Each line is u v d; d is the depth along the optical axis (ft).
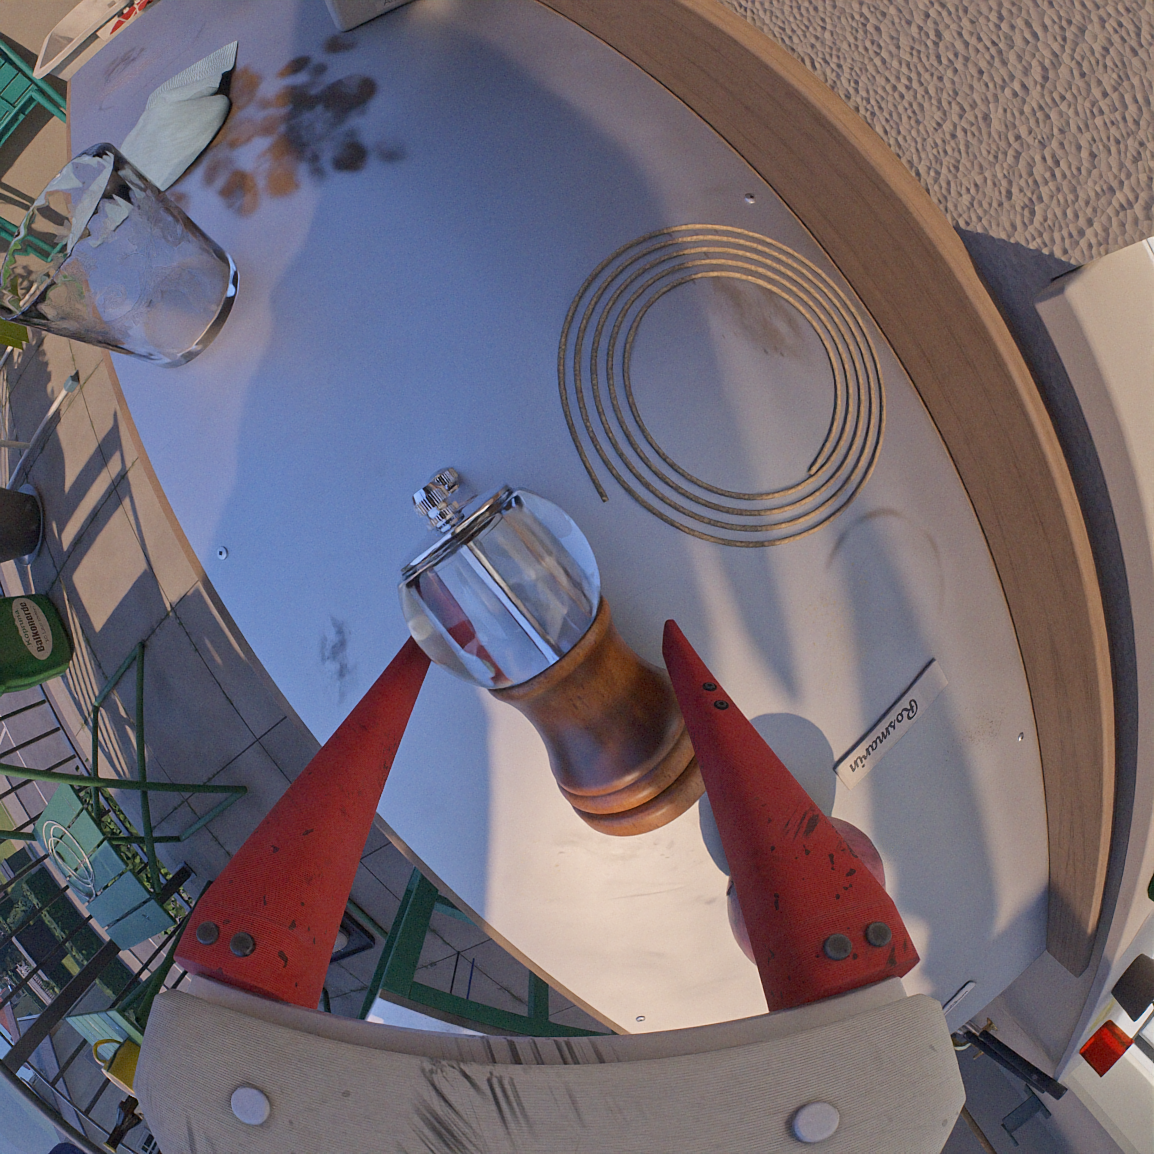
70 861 1.881
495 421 0.586
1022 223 0.316
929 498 0.625
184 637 3.211
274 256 0.536
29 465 2.892
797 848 0.234
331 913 0.226
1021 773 0.703
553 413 0.588
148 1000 1.388
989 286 0.398
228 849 3.440
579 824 0.652
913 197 0.381
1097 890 0.560
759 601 0.628
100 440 2.958
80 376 2.851
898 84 0.300
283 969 0.168
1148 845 0.395
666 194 0.556
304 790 0.275
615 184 0.551
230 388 0.558
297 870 0.219
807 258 0.575
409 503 0.592
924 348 0.535
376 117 0.511
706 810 0.660
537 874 0.660
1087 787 0.562
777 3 0.301
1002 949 0.792
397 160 0.528
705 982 0.709
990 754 0.688
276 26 0.437
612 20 0.444
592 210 0.556
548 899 0.666
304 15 0.439
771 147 0.489
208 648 3.233
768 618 0.631
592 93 0.525
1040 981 1.064
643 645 0.627
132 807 3.355
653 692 0.467
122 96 0.408
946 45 0.193
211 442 0.565
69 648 3.069
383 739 0.352
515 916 0.668
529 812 0.647
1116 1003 0.596
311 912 0.207
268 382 0.561
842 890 0.203
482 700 0.625
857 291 0.578
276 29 0.440
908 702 0.650
